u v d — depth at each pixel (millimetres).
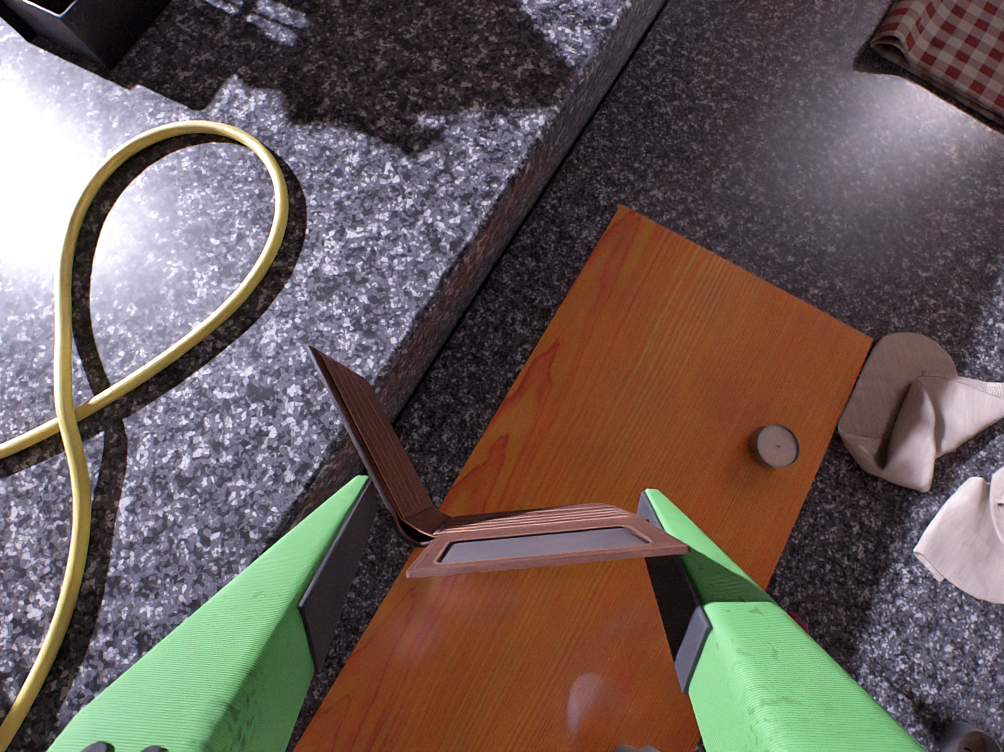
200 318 208
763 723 71
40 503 190
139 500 191
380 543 376
